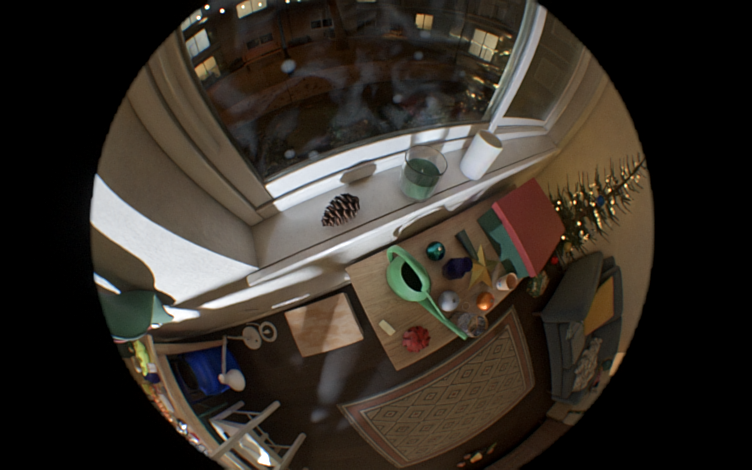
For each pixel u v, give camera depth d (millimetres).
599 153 348
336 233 322
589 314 403
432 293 506
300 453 415
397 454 474
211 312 403
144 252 75
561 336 524
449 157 405
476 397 690
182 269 152
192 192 151
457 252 557
